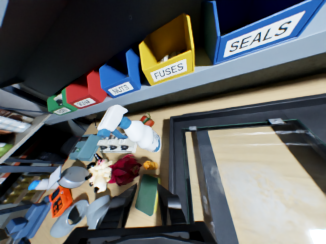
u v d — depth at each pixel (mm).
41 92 483
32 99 507
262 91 317
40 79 400
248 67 141
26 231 343
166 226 87
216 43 125
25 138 488
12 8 134
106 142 433
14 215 1015
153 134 303
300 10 93
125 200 106
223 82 348
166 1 182
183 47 242
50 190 465
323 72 286
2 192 1042
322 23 111
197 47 225
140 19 208
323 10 123
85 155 449
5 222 1008
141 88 217
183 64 152
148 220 238
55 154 1025
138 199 250
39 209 377
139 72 224
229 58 140
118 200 106
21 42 215
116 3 190
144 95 218
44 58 312
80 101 277
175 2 182
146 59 188
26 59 313
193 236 85
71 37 251
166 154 324
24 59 303
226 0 170
